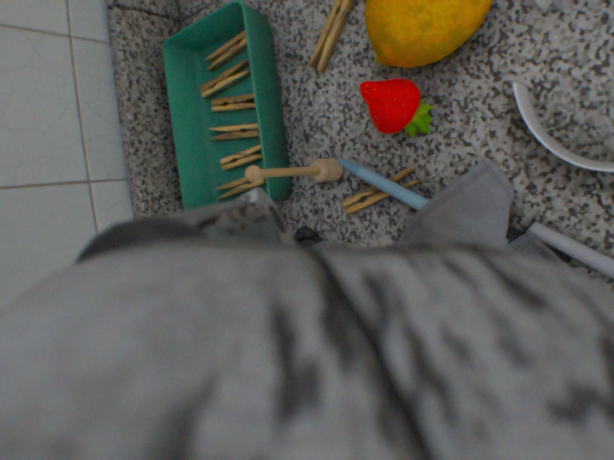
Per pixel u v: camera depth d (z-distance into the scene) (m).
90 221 0.414
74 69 0.407
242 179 0.435
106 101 0.433
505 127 0.295
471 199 0.302
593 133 0.263
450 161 0.322
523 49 0.279
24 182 0.365
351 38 0.355
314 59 0.371
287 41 0.394
